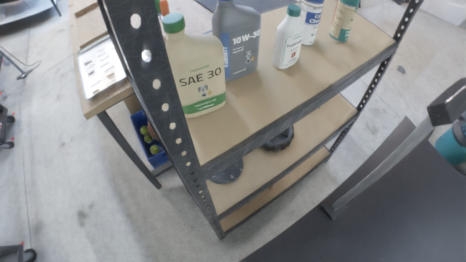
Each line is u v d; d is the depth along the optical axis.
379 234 0.582
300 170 1.436
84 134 1.717
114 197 1.440
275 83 0.576
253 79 0.584
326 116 1.089
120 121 1.780
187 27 0.940
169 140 0.313
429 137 1.645
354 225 0.608
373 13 2.813
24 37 2.803
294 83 0.577
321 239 0.595
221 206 0.871
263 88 0.568
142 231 1.323
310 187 1.474
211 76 0.440
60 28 2.818
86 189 1.460
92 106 0.719
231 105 0.541
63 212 1.347
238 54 0.515
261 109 0.533
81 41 0.925
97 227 1.314
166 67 0.223
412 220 0.591
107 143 1.671
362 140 1.654
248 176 0.936
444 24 2.856
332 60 0.628
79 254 1.193
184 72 0.406
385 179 0.681
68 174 1.517
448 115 0.187
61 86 2.054
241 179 0.929
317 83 0.577
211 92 0.476
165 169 1.358
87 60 0.857
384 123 1.735
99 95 0.745
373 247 0.562
